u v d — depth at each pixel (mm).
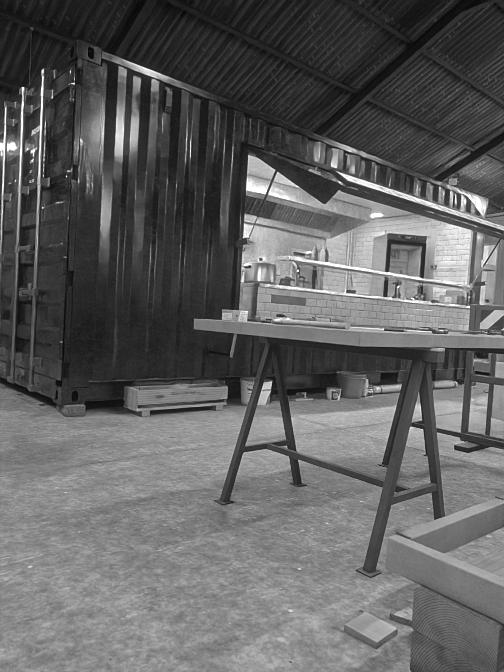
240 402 5006
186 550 1844
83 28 8051
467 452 3540
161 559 1767
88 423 3729
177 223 4447
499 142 12949
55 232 4194
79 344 3976
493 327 3608
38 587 1551
